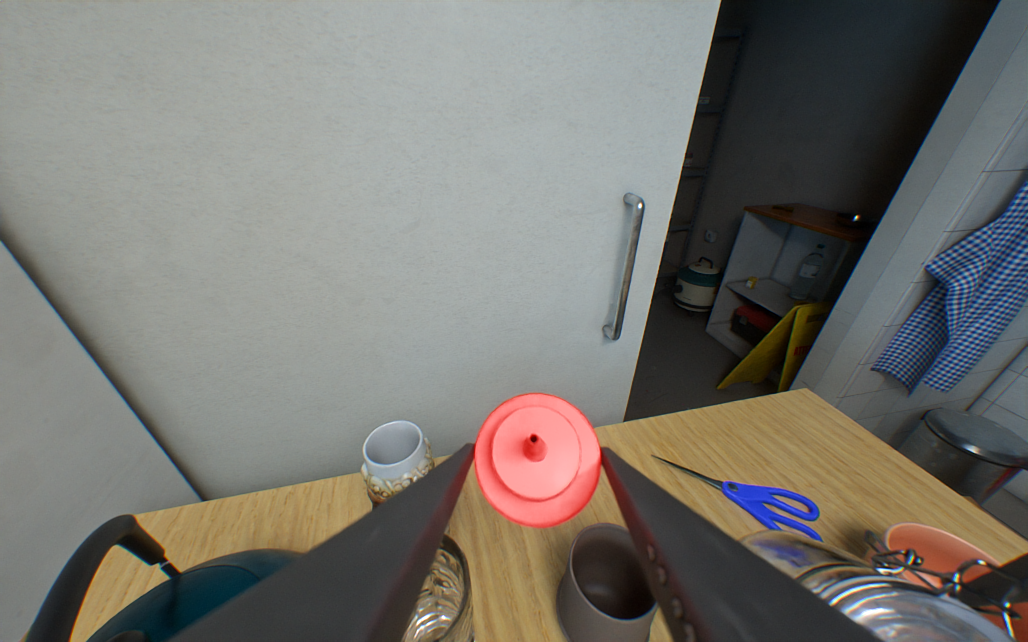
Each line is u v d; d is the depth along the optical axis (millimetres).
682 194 3068
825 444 540
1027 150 856
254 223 537
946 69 1459
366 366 708
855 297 1167
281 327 630
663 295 2963
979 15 1359
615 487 124
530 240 643
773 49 2150
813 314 1516
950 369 1100
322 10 434
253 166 500
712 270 2485
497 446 143
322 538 427
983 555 340
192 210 512
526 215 618
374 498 380
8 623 412
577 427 154
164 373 629
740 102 2412
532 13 478
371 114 498
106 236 507
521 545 418
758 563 75
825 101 1907
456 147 541
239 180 505
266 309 608
